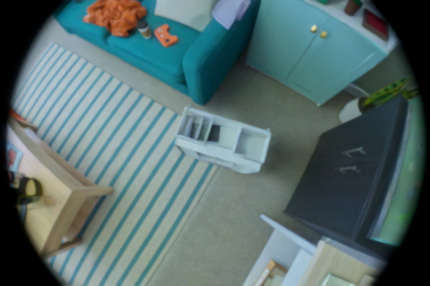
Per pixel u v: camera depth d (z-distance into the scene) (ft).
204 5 3.005
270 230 4.095
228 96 4.758
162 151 4.413
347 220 2.108
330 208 2.566
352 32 2.547
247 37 4.003
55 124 4.496
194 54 2.730
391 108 2.323
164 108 4.643
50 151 3.966
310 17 2.779
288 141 4.541
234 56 3.975
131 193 4.190
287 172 4.380
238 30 3.189
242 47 4.141
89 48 5.013
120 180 4.245
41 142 4.005
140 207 4.131
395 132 2.092
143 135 4.485
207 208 4.170
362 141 2.668
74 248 3.870
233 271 3.891
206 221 4.110
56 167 3.211
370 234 1.785
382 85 4.041
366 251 2.202
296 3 2.675
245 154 3.101
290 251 3.454
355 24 2.529
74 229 3.624
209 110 4.666
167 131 4.519
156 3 3.633
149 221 4.072
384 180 1.960
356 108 3.966
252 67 4.954
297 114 4.697
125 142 4.439
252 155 3.101
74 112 4.576
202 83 3.201
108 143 4.424
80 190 3.011
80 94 4.687
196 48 2.748
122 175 4.271
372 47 2.535
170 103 4.683
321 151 3.888
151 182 4.255
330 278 1.608
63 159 3.947
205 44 2.767
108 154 4.367
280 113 4.691
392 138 2.073
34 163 2.834
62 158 3.959
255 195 4.253
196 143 3.074
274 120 4.648
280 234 3.522
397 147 2.032
